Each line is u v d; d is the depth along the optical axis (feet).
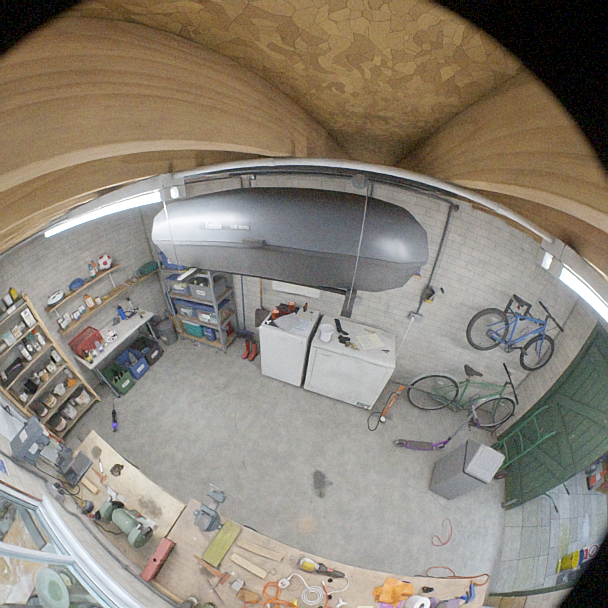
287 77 0.615
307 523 5.520
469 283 5.037
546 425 3.388
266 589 2.516
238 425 8.221
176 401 9.107
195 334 11.580
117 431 7.993
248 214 2.496
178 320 11.797
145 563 2.845
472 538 3.701
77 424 8.118
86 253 7.384
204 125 0.556
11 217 0.691
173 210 2.980
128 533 2.925
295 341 7.660
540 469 2.951
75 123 0.224
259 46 0.329
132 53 0.171
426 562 3.757
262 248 2.691
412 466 6.331
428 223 4.731
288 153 1.209
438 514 4.827
